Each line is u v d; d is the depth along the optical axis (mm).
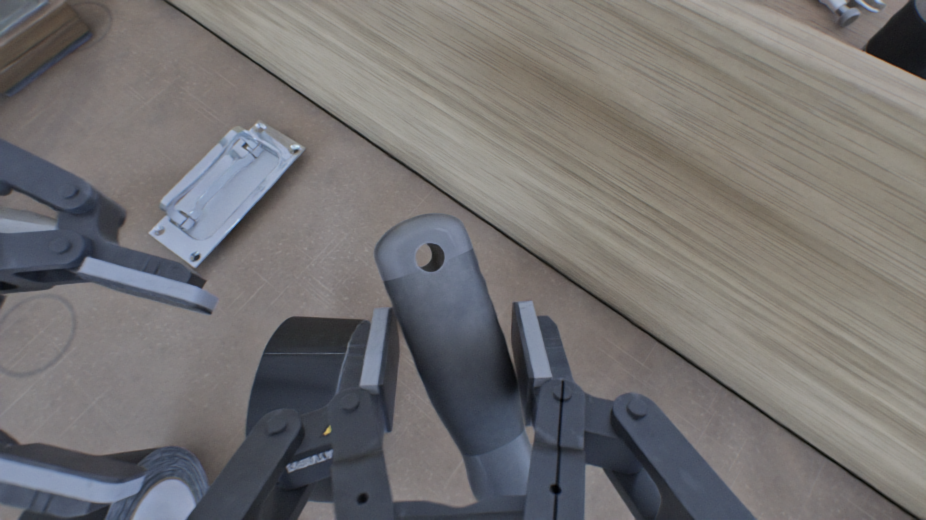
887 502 344
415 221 145
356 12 307
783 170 191
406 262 142
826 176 181
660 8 172
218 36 531
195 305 157
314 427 126
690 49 177
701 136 205
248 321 406
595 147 256
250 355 396
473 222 434
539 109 262
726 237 244
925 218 169
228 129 480
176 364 395
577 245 358
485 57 258
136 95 499
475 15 237
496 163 341
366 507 97
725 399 373
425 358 147
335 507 98
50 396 388
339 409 125
